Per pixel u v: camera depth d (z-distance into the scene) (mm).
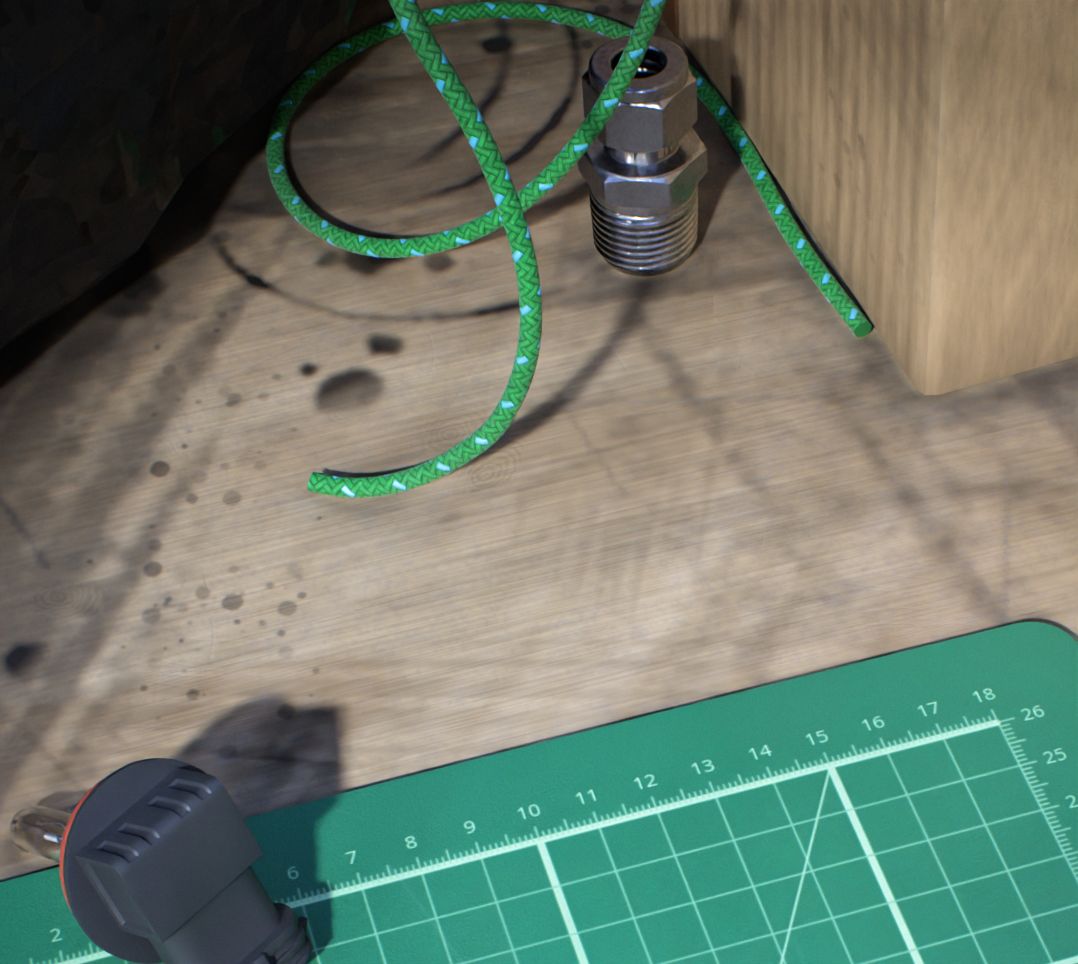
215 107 547
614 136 531
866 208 529
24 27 481
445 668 497
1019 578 507
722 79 587
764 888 463
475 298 557
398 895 463
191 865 431
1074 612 502
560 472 526
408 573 511
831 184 544
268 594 508
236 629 503
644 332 549
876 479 523
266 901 443
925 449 528
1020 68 480
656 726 484
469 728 488
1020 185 501
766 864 466
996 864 465
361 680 495
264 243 569
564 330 550
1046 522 516
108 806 434
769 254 563
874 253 533
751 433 531
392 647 500
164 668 498
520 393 485
